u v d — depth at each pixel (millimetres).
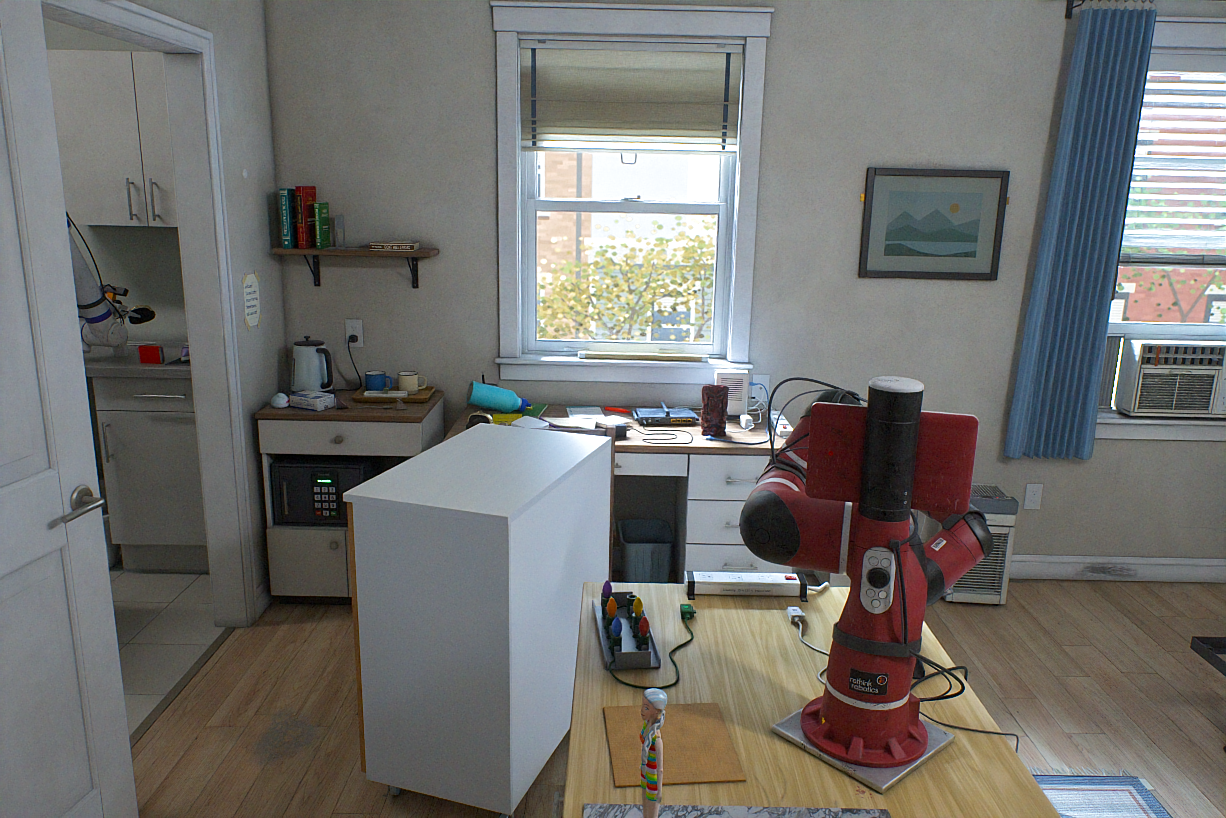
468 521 2168
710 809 1360
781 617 1982
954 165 3608
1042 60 3515
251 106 3369
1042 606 3753
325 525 3517
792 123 3570
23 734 1908
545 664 2459
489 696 2262
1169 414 3802
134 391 3641
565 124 3591
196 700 2946
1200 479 3918
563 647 2584
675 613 1990
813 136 3582
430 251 3528
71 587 2020
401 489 2301
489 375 3810
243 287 3331
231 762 2637
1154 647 3431
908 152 3596
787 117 3565
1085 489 3928
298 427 3393
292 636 3371
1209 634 3543
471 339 3774
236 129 3242
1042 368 3690
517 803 2359
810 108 3557
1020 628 3559
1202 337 3852
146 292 4127
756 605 2037
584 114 3578
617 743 1515
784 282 3718
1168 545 3990
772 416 3574
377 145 3590
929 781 1441
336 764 2639
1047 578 4012
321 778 2576
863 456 1441
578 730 1555
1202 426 3846
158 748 2694
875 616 1447
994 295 3730
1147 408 3820
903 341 3775
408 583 2264
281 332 3719
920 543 1518
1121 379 3882
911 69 3523
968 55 3510
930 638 1903
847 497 1488
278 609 3580
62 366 1953
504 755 2287
